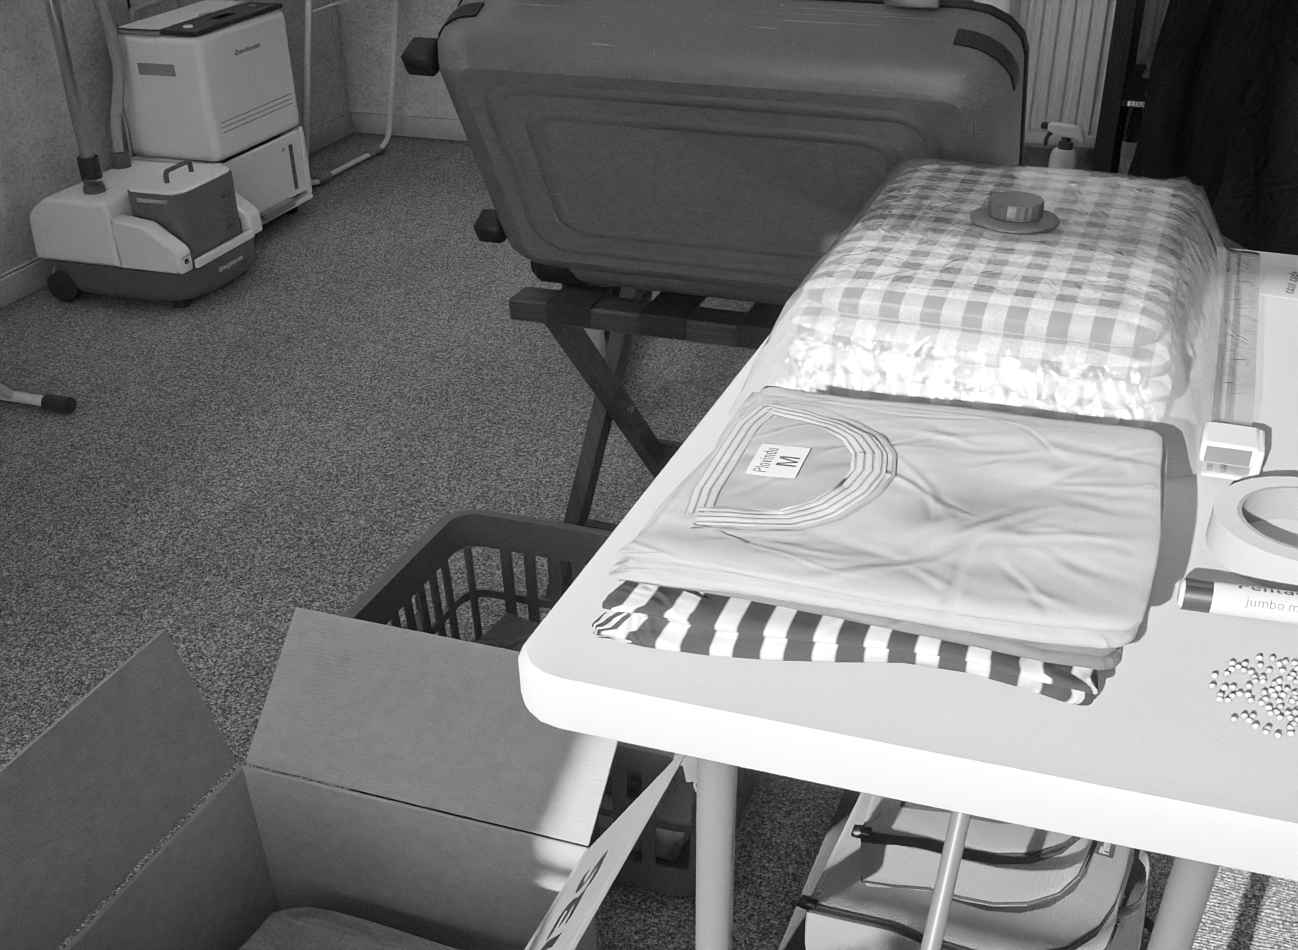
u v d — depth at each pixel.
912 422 0.822
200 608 1.967
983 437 0.803
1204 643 0.737
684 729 0.707
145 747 1.197
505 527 1.719
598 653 0.739
